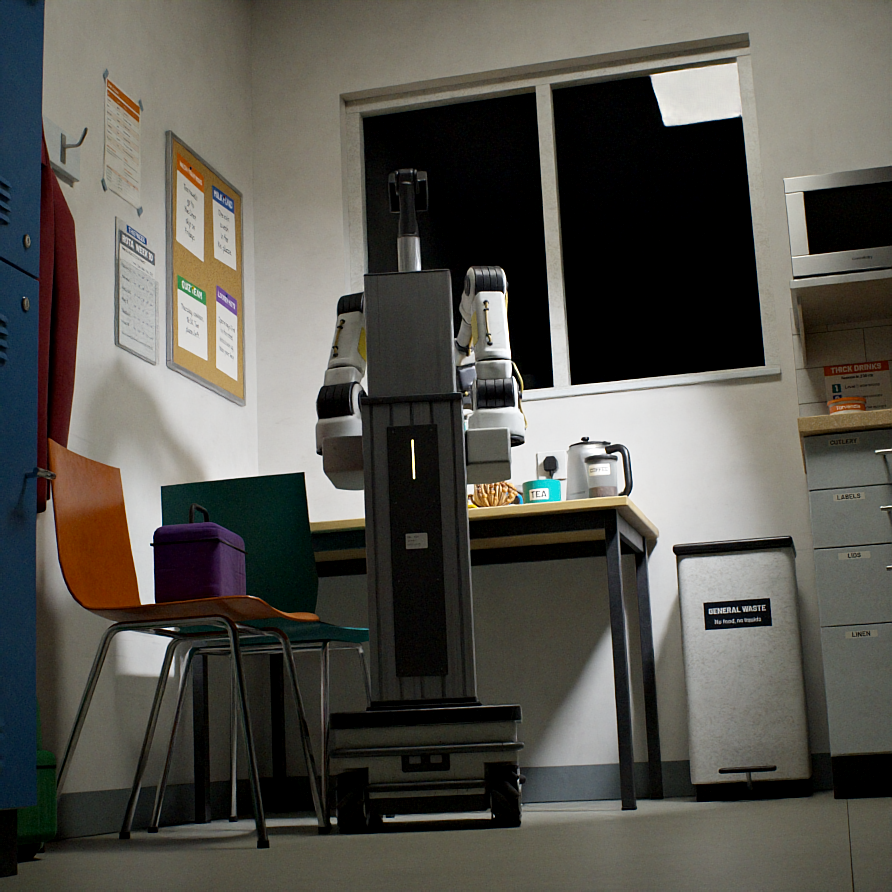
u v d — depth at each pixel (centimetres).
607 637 431.6
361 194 482.7
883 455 360.8
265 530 353.4
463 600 319.0
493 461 334.0
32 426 242.5
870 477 362.4
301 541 351.7
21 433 238.8
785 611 382.3
